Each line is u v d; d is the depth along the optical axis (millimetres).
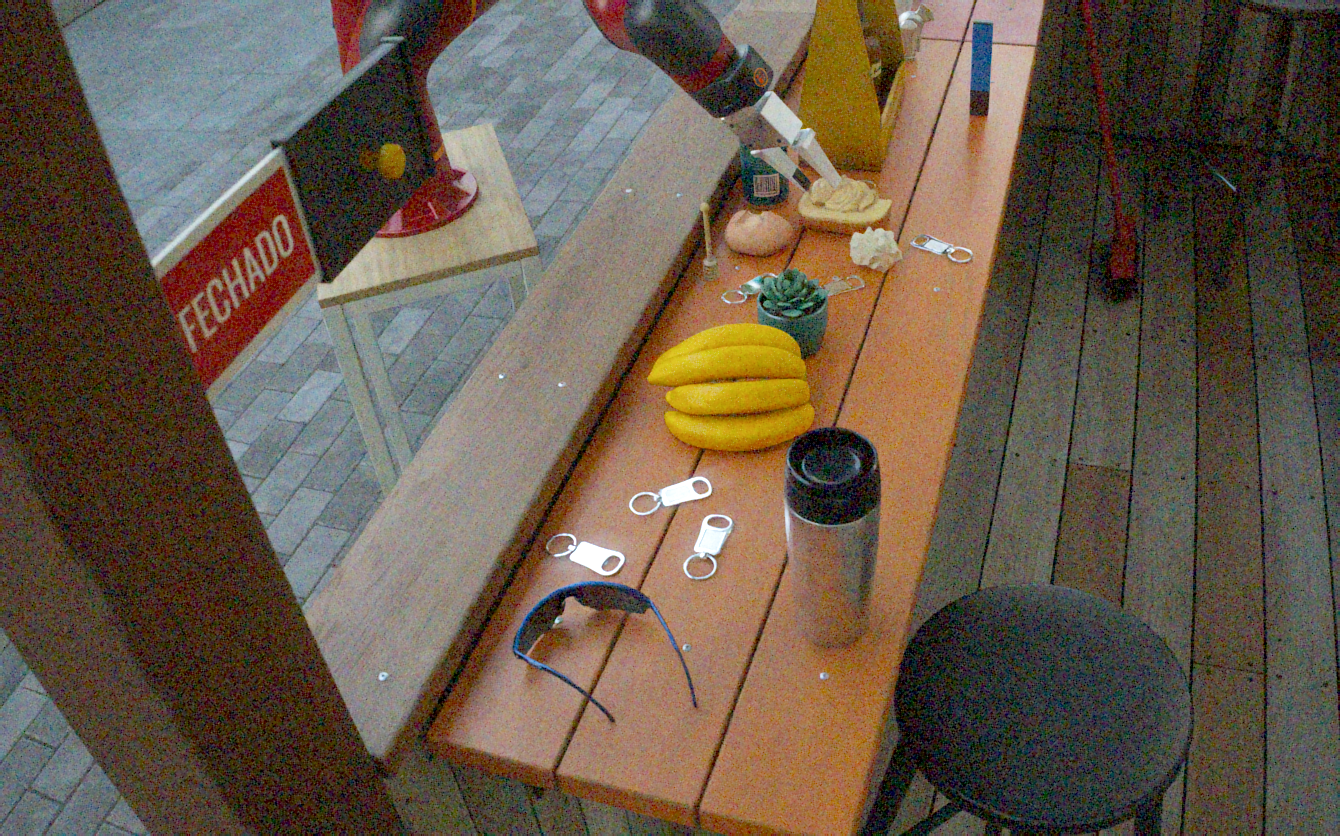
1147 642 1282
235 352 798
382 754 985
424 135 974
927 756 1213
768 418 1273
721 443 1275
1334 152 2793
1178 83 3412
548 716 1057
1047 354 2833
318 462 2864
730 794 974
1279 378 2665
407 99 946
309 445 2912
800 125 1494
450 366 3087
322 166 853
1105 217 3257
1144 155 3494
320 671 886
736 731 1021
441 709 1076
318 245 864
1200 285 2970
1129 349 2810
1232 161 3419
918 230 1581
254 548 790
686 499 1241
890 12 1795
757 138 1513
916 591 1125
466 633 1097
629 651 1102
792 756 995
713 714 1038
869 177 1701
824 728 1012
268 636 817
